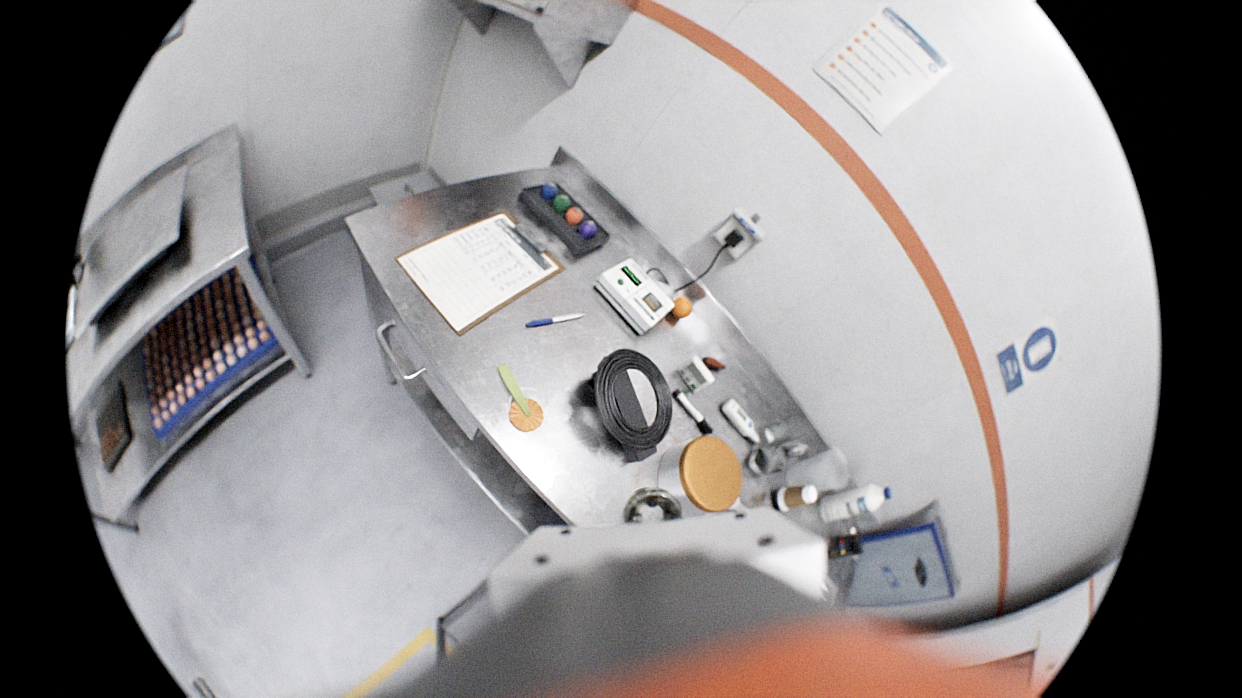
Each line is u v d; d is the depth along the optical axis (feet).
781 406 2.958
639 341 2.489
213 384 1.783
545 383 1.925
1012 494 1.545
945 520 2.331
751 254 2.686
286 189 2.739
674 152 2.577
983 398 1.699
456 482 3.807
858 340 2.417
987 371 1.610
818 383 2.868
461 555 3.365
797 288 2.576
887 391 2.412
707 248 2.913
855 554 2.367
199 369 1.656
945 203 1.408
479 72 3.134
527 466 1.633
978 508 1.945
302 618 1.757
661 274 3.000
